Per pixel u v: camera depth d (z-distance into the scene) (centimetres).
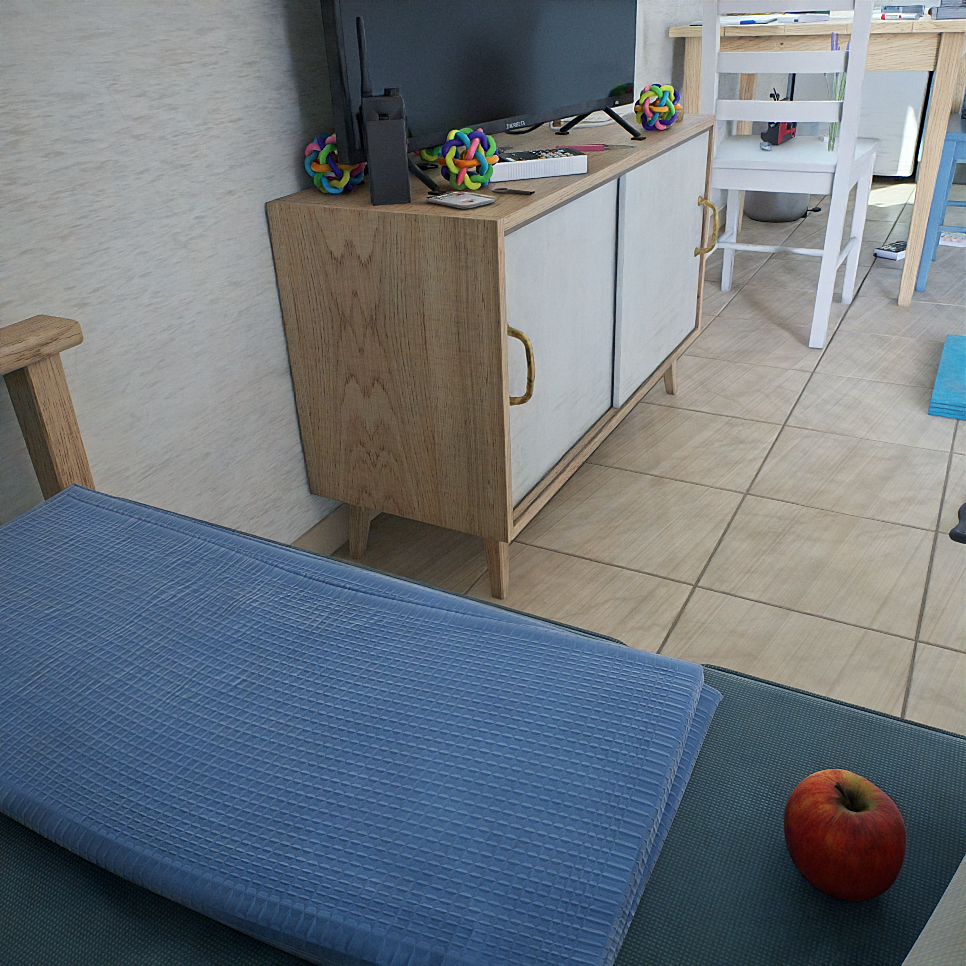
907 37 236.6
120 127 106.6
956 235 323.0
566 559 156.9
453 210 119.4
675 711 61.3
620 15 161.4
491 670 65.6
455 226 116.6
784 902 52.0
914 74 388.5
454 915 47.6
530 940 46.3
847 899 50.6
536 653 67.1
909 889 52.3
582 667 65.5
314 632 70.5
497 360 122.6
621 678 64.3
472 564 156.9
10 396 96.0
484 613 73.0
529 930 46.8
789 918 51.1
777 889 52.7
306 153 131.1
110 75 104.1
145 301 114.9
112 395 113.1
